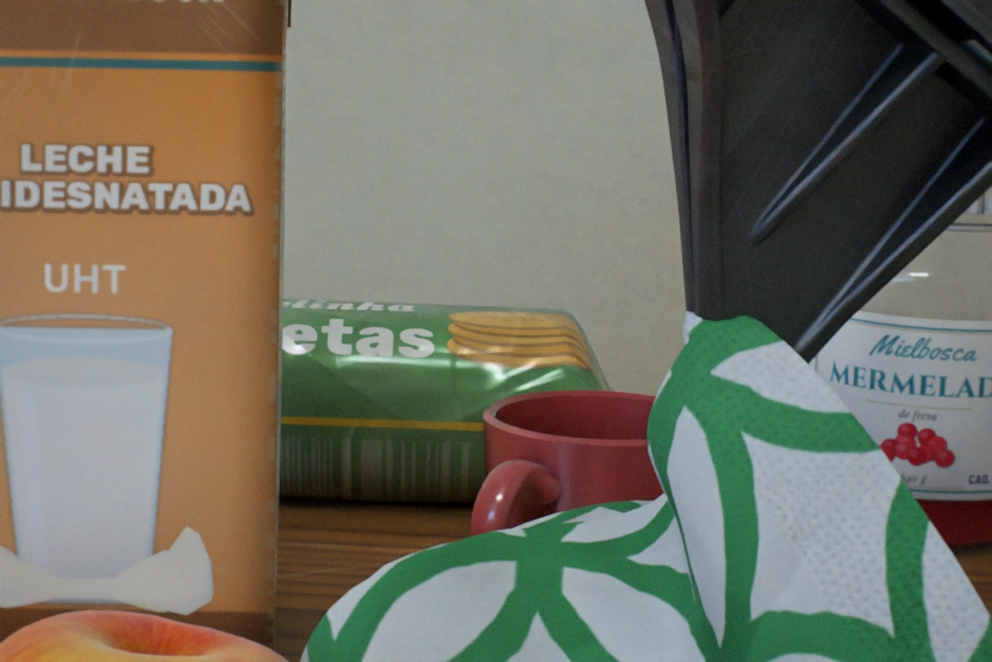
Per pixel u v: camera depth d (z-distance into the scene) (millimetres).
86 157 467
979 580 609
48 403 476
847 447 363
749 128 378
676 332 765
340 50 758
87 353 475
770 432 370
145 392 478
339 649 391
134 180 469
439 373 646
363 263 771
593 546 417
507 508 518
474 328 654
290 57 760
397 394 645
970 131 384
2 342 473
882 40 377
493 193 762
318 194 767
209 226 473
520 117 756
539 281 766
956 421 619
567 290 766
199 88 467
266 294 476
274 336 478
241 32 466
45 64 463
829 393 369
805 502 364
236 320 477
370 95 760
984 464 623
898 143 383
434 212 765
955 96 382
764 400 373
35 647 340
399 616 393
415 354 647
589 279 765
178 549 486
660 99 751
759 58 375
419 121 760
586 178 758
